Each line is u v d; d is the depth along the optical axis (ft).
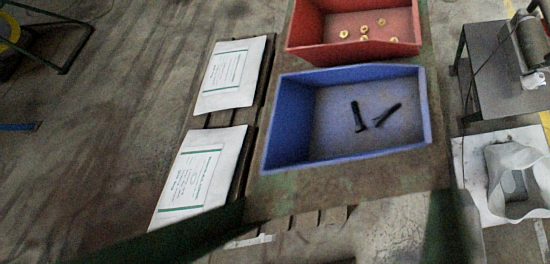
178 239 0.762
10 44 4.151
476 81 2.502
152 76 4.760
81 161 4.026
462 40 3.109
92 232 3.586
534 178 3.220
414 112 1.217
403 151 1.138
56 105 4.449
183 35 5.217
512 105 2.391
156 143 4.185
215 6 5.604
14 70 4.749
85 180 3.898
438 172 1.099
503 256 3.571
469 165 3.833
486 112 2.351
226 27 5.340
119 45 5.065
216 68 4.050
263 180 1.067
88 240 3.541
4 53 4.915
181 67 4.865
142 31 5.239
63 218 3.657
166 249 0.727
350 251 3.555
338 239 3.618
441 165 1.113
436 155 1.133
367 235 3.648
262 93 4.243
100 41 5.098
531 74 2.035
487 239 3.662
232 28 5.331
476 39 2.745
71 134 4.220
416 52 1.329
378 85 1.281
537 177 3.152
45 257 3.440
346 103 1.230
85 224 3.629
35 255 3.448
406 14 1.506
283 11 5.584
